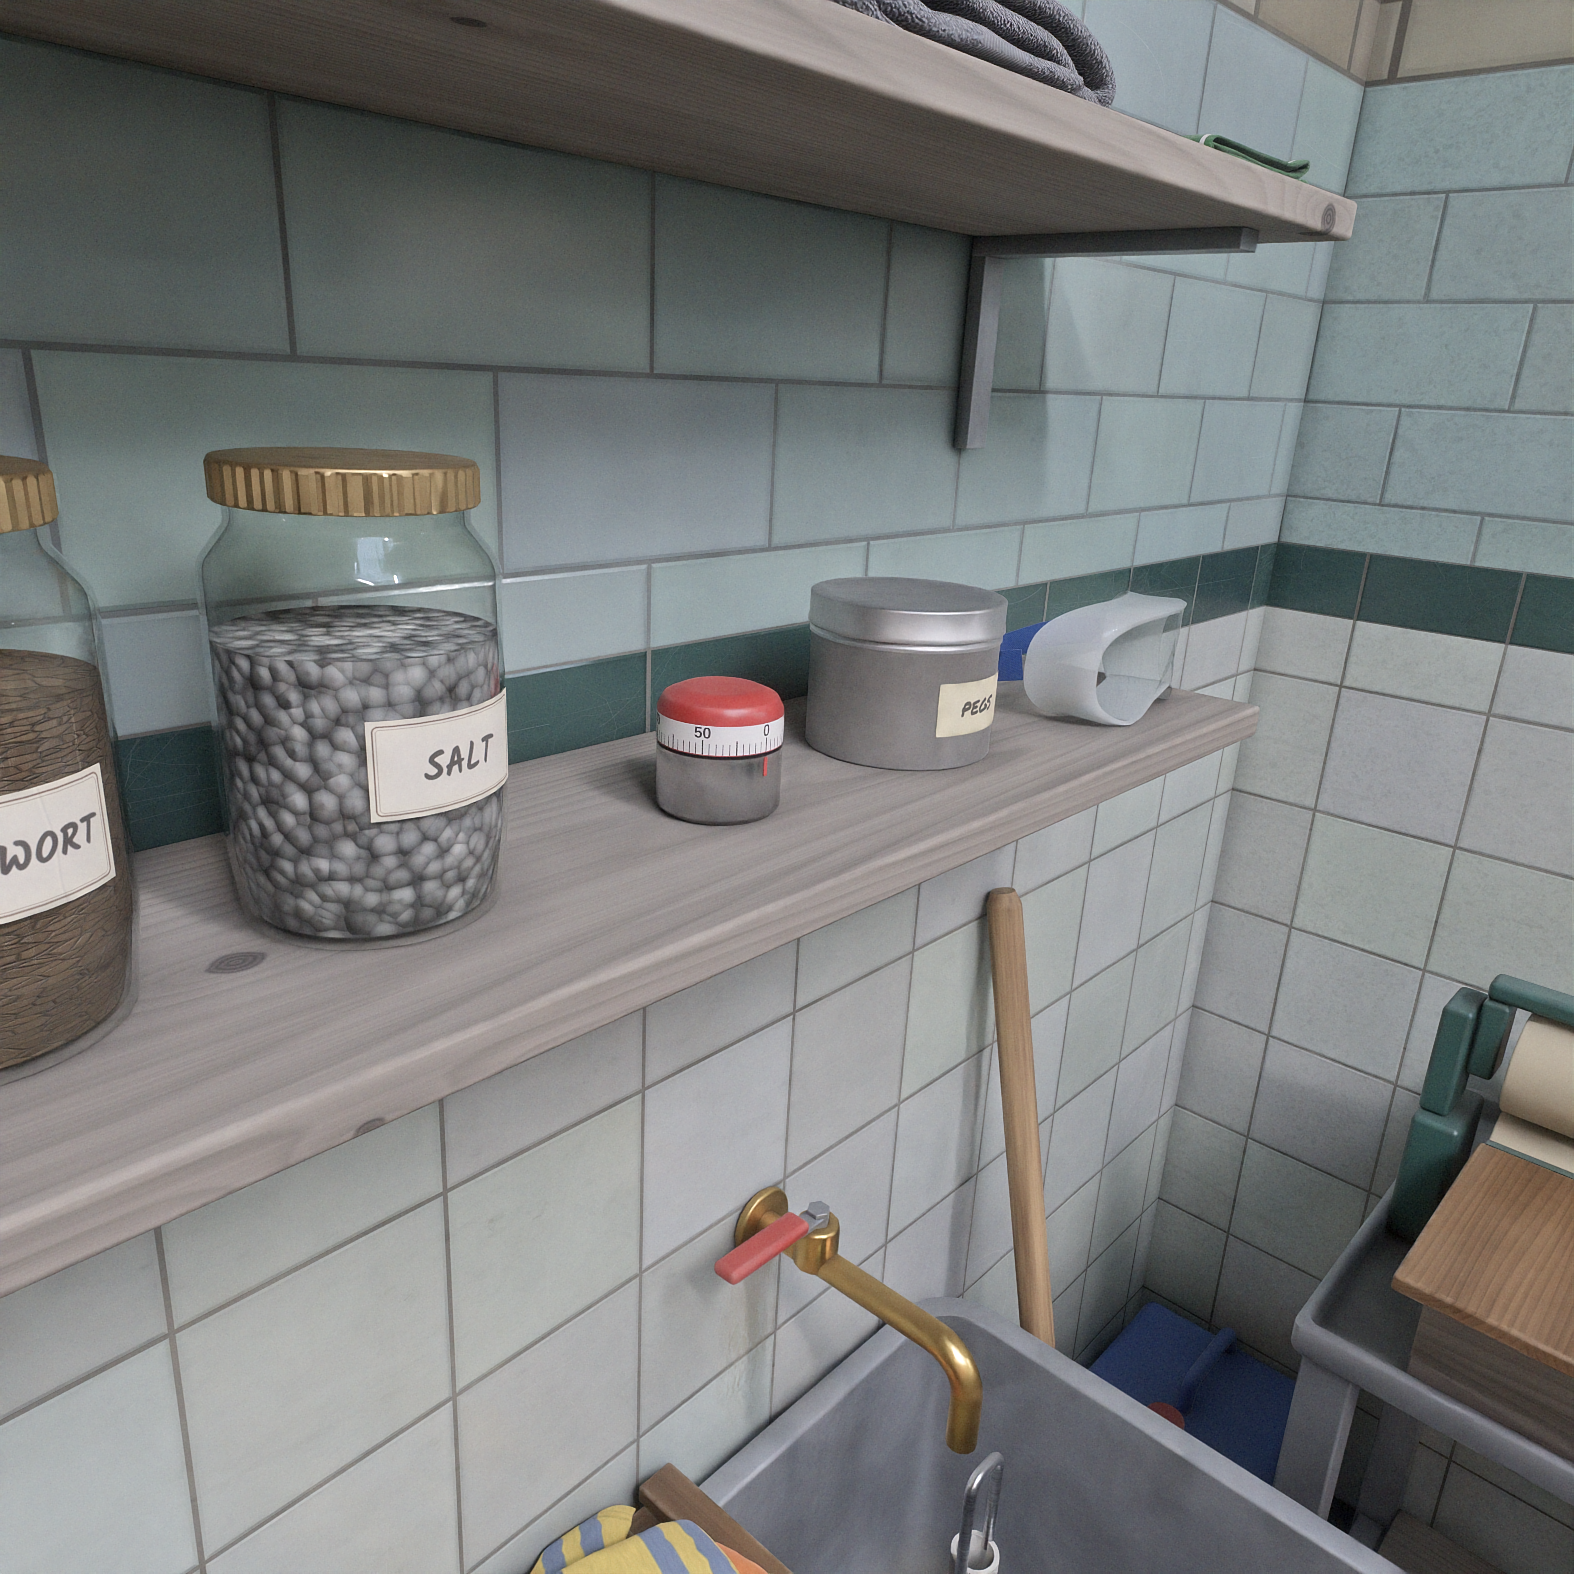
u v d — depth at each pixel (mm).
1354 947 1419
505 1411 785
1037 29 531
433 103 481
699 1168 872
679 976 462
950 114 451
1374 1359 950
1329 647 1366
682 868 526
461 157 545
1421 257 1228
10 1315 530
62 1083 354
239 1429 634
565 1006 421
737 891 506
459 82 441
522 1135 731
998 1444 1140
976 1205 1241
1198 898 1491
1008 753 713
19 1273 304
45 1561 573
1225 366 1166
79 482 466
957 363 853
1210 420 1173
